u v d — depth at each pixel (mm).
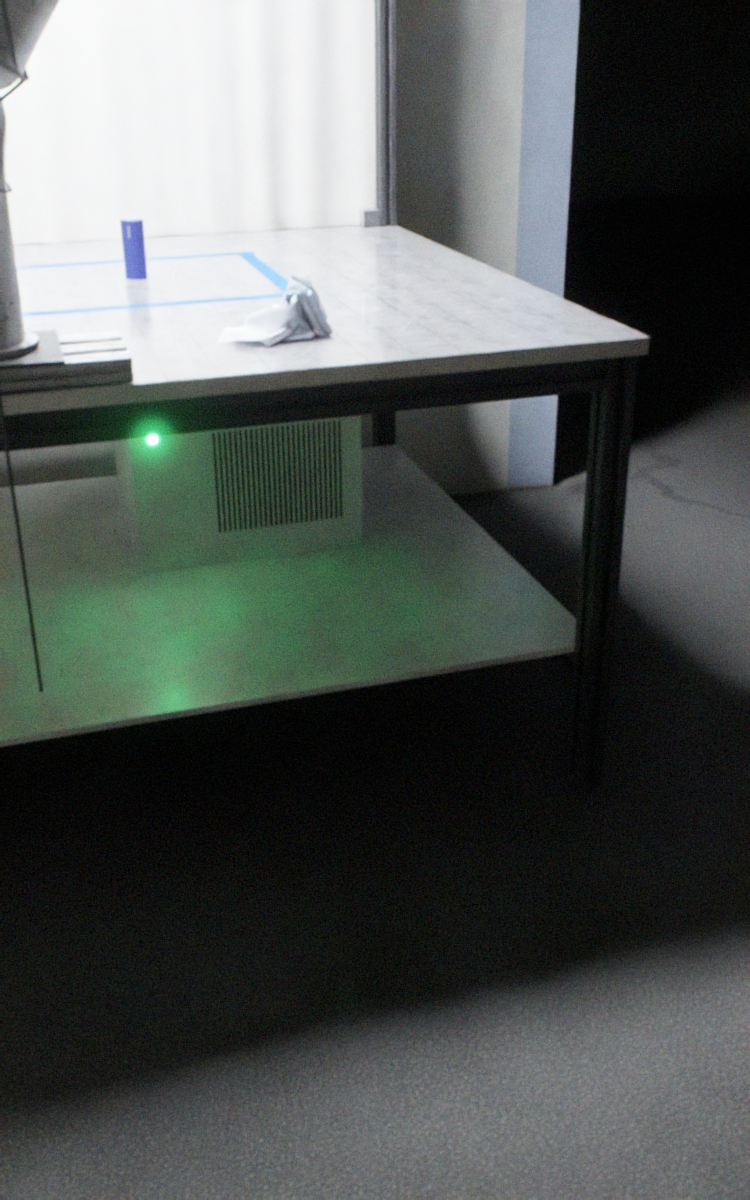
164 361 1587
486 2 2764
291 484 2217
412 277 2114
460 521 2418
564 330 1721
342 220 2707
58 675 1854
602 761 1973
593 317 1797
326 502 2253
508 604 2063
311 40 2528
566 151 2959
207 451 2144
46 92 2413
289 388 1559
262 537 2242
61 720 1731
